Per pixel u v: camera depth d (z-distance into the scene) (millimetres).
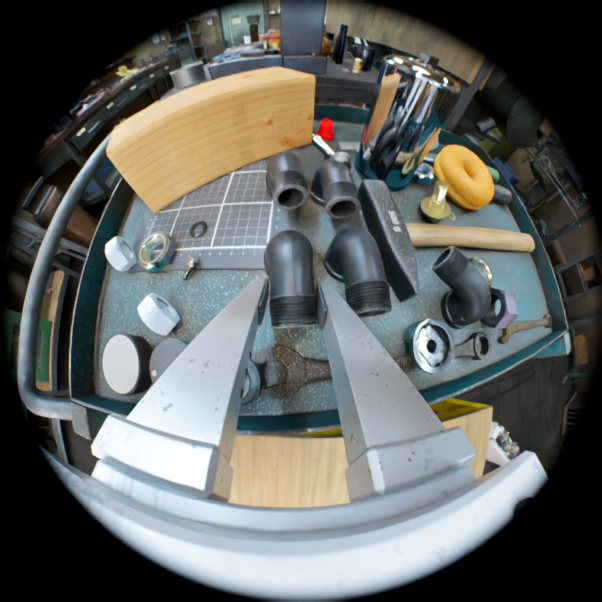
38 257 83
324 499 191
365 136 145
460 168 153
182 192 163
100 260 136
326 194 127
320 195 162
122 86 618
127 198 166
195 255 150
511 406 831
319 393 127
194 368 50
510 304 115
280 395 119
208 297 143
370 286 100
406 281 130
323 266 154
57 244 105
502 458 444
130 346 110
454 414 251
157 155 112
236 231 158
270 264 109
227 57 236
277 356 126
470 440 215
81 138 524
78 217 829
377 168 161
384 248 141
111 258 118
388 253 138
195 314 139
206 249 152
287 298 98
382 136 129
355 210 131
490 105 223
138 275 145
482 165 155
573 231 891
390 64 71
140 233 155
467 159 158
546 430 722
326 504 188
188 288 144
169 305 134
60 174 704
